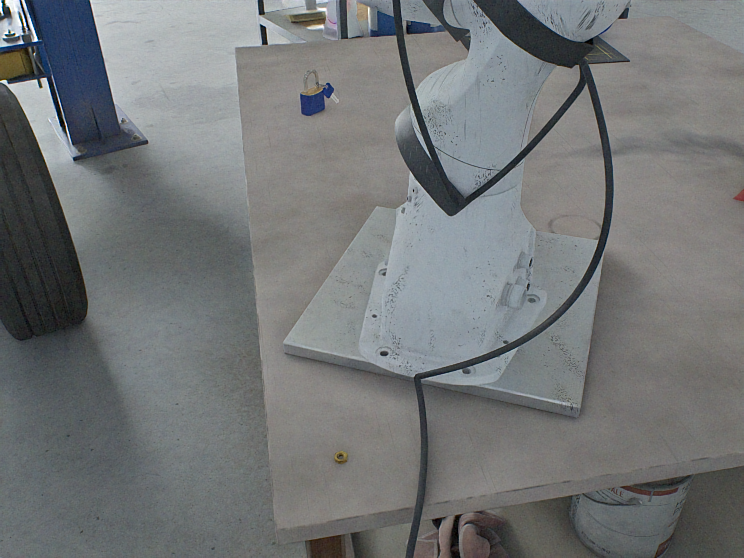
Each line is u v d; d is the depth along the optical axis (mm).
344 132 1166
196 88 3622
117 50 4160
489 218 667
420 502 563
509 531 1206
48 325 1833
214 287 2195
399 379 686
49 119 3268
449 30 611
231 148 3023
